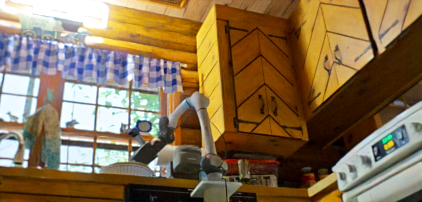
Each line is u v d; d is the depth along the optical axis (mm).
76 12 3044
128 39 3209
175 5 3355
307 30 2969
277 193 2238
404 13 2169
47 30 2932
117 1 3281
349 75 2497
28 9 3014
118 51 3111
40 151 2565
